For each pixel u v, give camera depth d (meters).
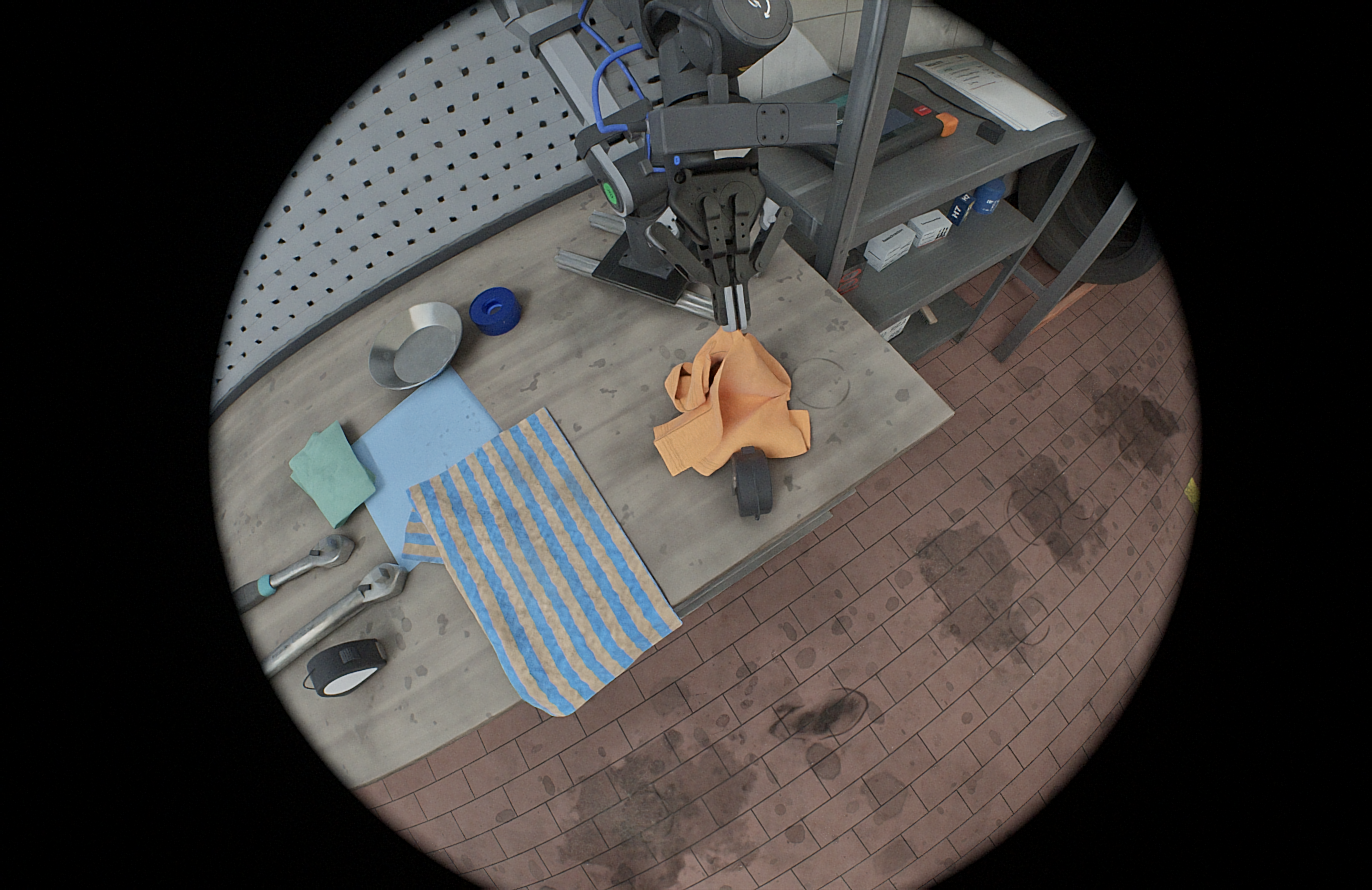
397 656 0.443
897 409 0.526
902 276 1.050
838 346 0.566
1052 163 1.392
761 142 0.260
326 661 0.383
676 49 0.274
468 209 0.640
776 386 0.475
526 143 0.608
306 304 0.591
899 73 0.808
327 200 0.500
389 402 0.576
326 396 0.590
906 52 0.839
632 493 0.504
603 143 0.470
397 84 0.441
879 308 1.014
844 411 0.529
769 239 0.352
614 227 0.659
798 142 0.267
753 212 0.341
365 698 0.425
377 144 0.504
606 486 0.509
